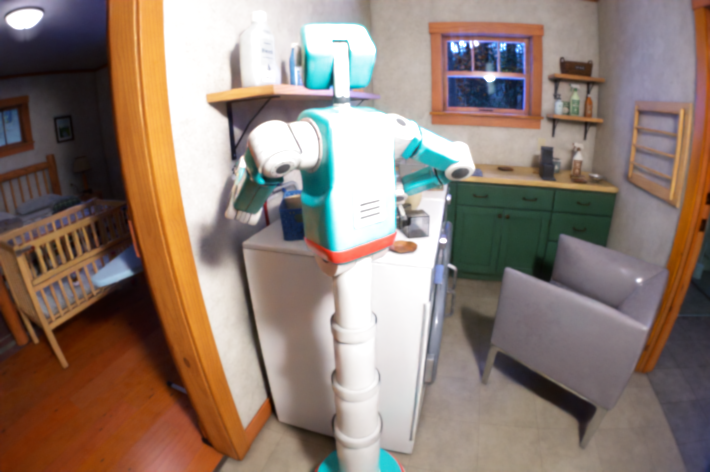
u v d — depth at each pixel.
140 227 0.916
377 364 1.144
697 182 1.095
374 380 0.856
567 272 1.675
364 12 2.593
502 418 1.413
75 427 1.268
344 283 0.727
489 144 2.840
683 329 1.692
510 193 2.349
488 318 2.222
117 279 1.142
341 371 0.816
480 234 2.535
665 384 1.319
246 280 1.333
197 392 1.134
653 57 1.404
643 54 1.517
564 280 1.707
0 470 0.831
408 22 2.698
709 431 0.902
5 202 2.951
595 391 1.075
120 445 1.237
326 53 0.586
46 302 1.594
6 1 1.192
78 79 3.851
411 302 1.016
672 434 1.008
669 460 0.888
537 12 2.304
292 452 1.322
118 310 2.395
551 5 2.238
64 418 1.303
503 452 1.228
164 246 0.905
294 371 1.298
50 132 3.570
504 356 1.839
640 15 1.445
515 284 1.377
